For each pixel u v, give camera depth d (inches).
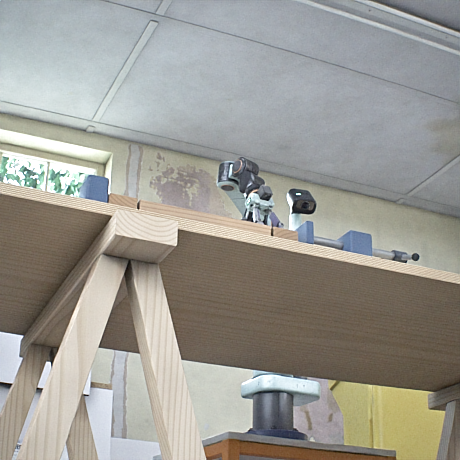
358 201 259.17
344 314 61.84
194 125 227.20
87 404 102.94
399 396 121.41
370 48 195.22
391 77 205.34
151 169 234.21
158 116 223.44
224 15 185.85
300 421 223.88
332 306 60.36
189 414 47.31
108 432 102.66
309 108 218.78
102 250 48.53
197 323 64.06
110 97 214.95
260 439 73.68
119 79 207.81
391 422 119.61
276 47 195.99
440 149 235.37
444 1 178.80
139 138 233.52
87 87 211.58
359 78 206.20
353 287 57.05
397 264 54.77
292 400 83.88
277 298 59.07
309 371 75.33
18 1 181.26
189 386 215.15
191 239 50.56
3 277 56.62
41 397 45.09
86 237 50.57
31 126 224.25
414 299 58.98
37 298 60.06
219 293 58.38
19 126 222.81
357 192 259.55
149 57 200.22
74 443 63.01
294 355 71.02
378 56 197.89
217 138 232.98
